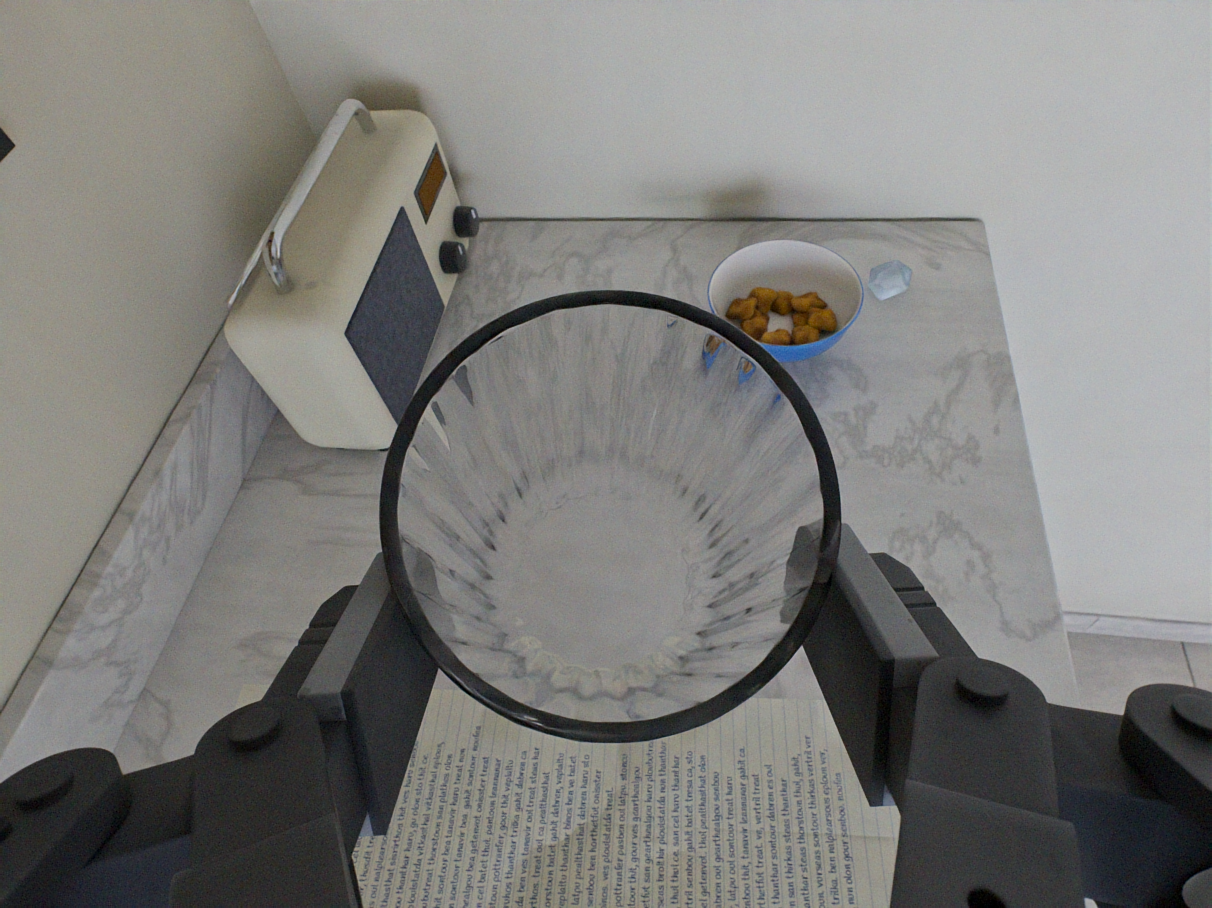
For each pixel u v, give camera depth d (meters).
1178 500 1.002
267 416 0.637
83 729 0.471
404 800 0.458
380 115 0.612
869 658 0.090
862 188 0.680
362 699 0.089
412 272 0.590
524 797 0.451
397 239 0.562
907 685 0.087
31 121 0.438
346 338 0.503
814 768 0.442
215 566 0.569
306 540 0.572
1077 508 1.051
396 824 0.451
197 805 0.071
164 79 0.533
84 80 0.470
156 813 0.077
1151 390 0.840
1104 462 0.958
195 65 0.562
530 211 0.756
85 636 0.469
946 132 0.625
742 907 0.407
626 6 0.578
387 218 0.554
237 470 0.602
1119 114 0.593
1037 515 0.516
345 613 0.102
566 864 0.428
